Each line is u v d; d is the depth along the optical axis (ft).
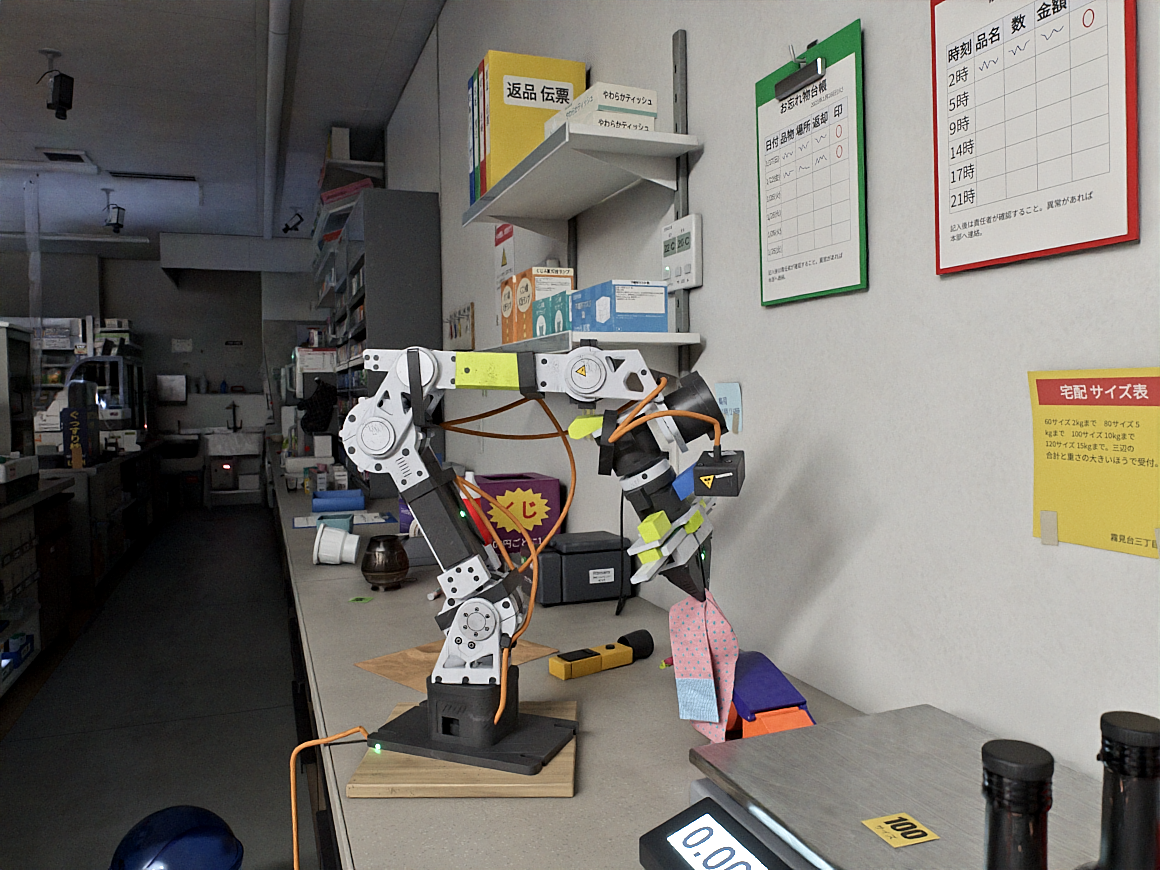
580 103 4.678
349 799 2.762
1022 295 2.672
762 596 4.135
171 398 29.346
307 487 11.529
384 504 10.278
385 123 15.107
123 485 19.425
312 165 17.774
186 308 29.810
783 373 3.915
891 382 3.245
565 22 6.460
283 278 27.295
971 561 2.899
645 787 2.821
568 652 4.034
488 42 8.556
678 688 3.149
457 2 9.778
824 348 3.625
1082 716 2.511
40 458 15.372
